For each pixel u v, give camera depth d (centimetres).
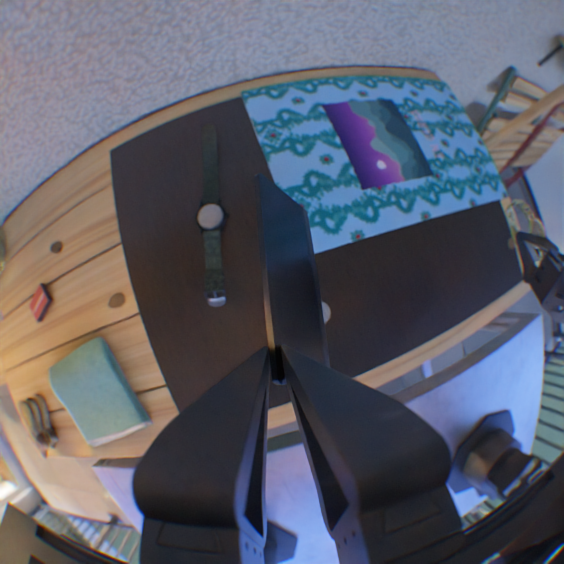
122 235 30.8
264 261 11.4
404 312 32.6
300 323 12.7
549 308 14.5
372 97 33.8
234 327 31.3
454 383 36.7
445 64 33.7
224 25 20.4
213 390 6.8
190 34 20.0
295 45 27.9
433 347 32.8
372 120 33.5
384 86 34.1
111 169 31.0
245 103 32.4
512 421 36.5
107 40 14.1
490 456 30.3
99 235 30.7
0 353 27.8
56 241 30.1
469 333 33.3
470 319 33.4
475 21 16.9
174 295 31.0
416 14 19.8
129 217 31.0
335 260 32.3
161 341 30.7
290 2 18.4
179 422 5.2
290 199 15.2
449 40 25.1
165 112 31.9
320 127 32.9
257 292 31.6
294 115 32.8
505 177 123.8
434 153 34.0
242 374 7.9
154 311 30.7
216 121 32.2
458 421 36.5
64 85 16.3
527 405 37.9
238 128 32.3
